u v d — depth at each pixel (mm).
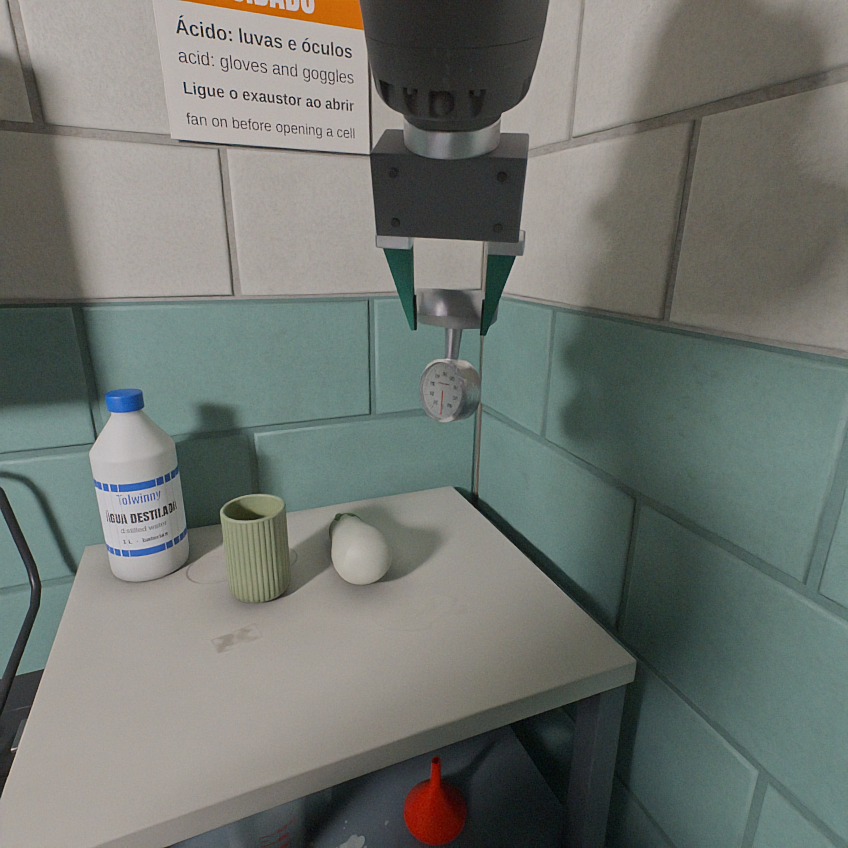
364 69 769
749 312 500
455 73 298
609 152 640
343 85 765
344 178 806
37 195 683
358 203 823
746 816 572
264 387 852
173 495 722
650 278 602
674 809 662
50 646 850
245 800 458
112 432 677
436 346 940
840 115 419
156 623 648
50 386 748
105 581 726
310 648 610
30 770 474
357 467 953
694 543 586
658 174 578
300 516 896
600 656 604
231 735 505
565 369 758
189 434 836
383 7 289
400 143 370
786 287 467
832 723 475
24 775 470
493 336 932
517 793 787
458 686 561
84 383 763
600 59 638
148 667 583
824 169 432
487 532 854
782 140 459
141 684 561
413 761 831
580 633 638
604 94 637
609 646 619
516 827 743
